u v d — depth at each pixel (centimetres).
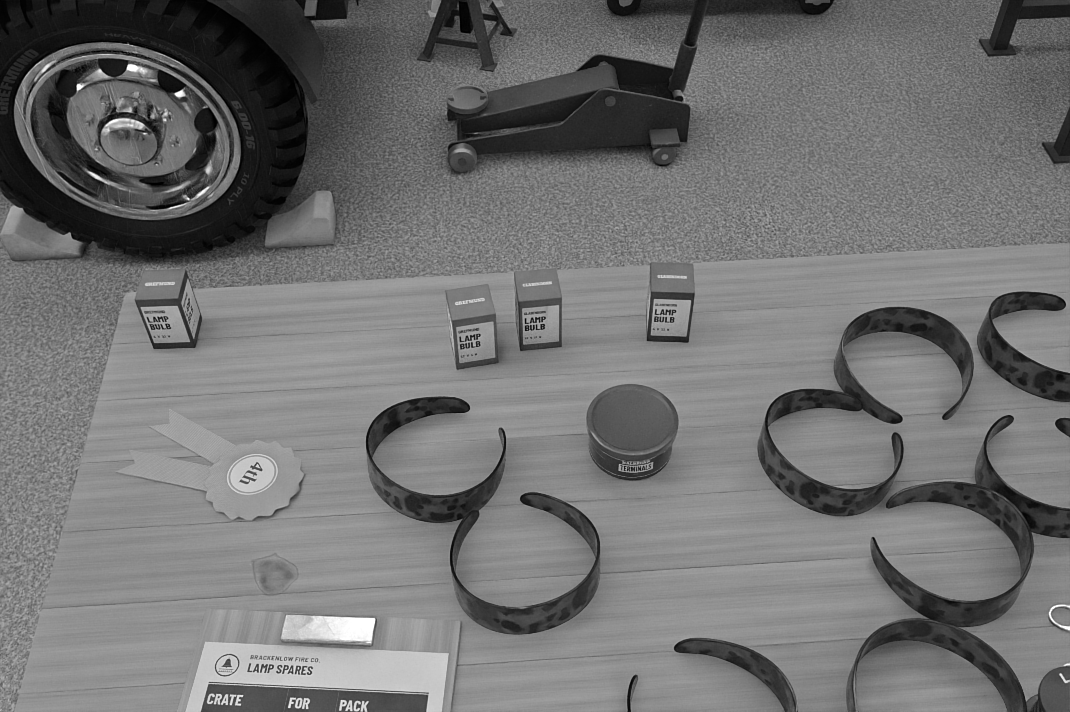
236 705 91.3
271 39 212.5
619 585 99.0
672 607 97.5
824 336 119.3
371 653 94.3
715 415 112.1
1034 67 304.7
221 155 242.2
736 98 296.3
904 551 101.1
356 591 98.9
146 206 244.4
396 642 95.1
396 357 117.9
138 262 255.0
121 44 214.1
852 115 290.6
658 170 275.9
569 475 107.3
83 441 219.9
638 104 269.3
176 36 212.6
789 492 104.4
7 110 223.2
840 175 273.8
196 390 115.1
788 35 316.8
